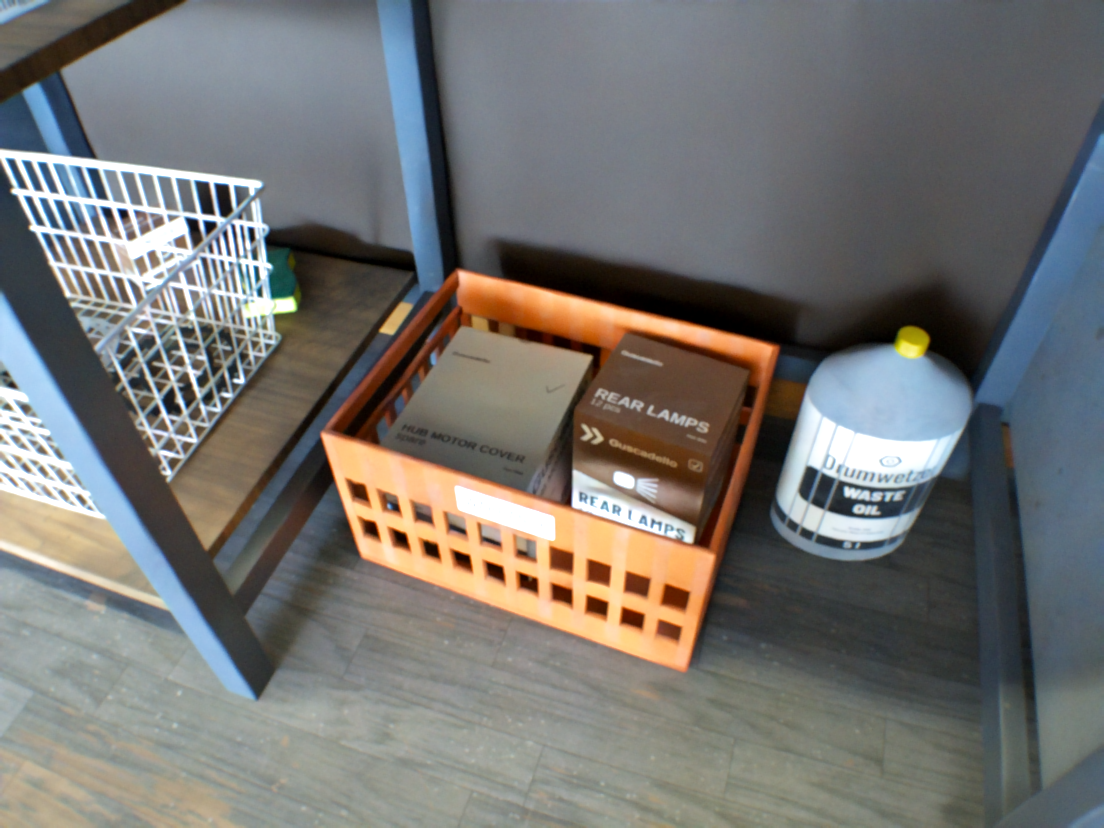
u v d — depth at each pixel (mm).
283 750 769
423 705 803
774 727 782
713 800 733
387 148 980
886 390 754
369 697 809
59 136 1078
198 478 797
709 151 851
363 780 748
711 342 886
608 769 755
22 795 730
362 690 814
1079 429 691
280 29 906
